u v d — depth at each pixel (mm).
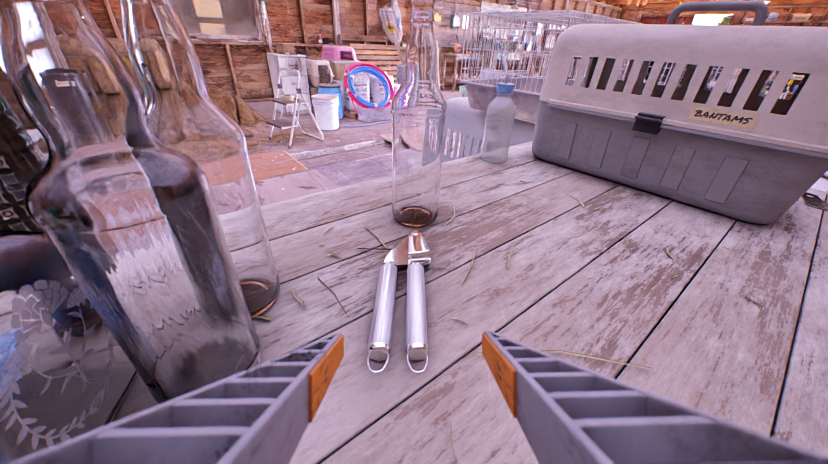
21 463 52
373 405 244
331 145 3385
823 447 231
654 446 64
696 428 64
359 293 349
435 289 360
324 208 513
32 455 54
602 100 617
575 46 631
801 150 439
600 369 280
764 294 378
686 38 514
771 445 57
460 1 6886
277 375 98
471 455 217
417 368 273
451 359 282
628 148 615
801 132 446
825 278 412
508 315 331
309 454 213
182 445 61
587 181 673
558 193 611
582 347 300
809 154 435
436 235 460
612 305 351
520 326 319
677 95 767
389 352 272
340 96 4300
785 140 453
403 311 329
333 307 329
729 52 480
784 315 349
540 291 365
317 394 98
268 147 3232
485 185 628
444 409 243
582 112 634
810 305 365
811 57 426
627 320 332
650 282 389
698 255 445
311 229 458
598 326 323
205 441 61
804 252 465
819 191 687
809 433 239
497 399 252
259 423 65
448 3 6700
